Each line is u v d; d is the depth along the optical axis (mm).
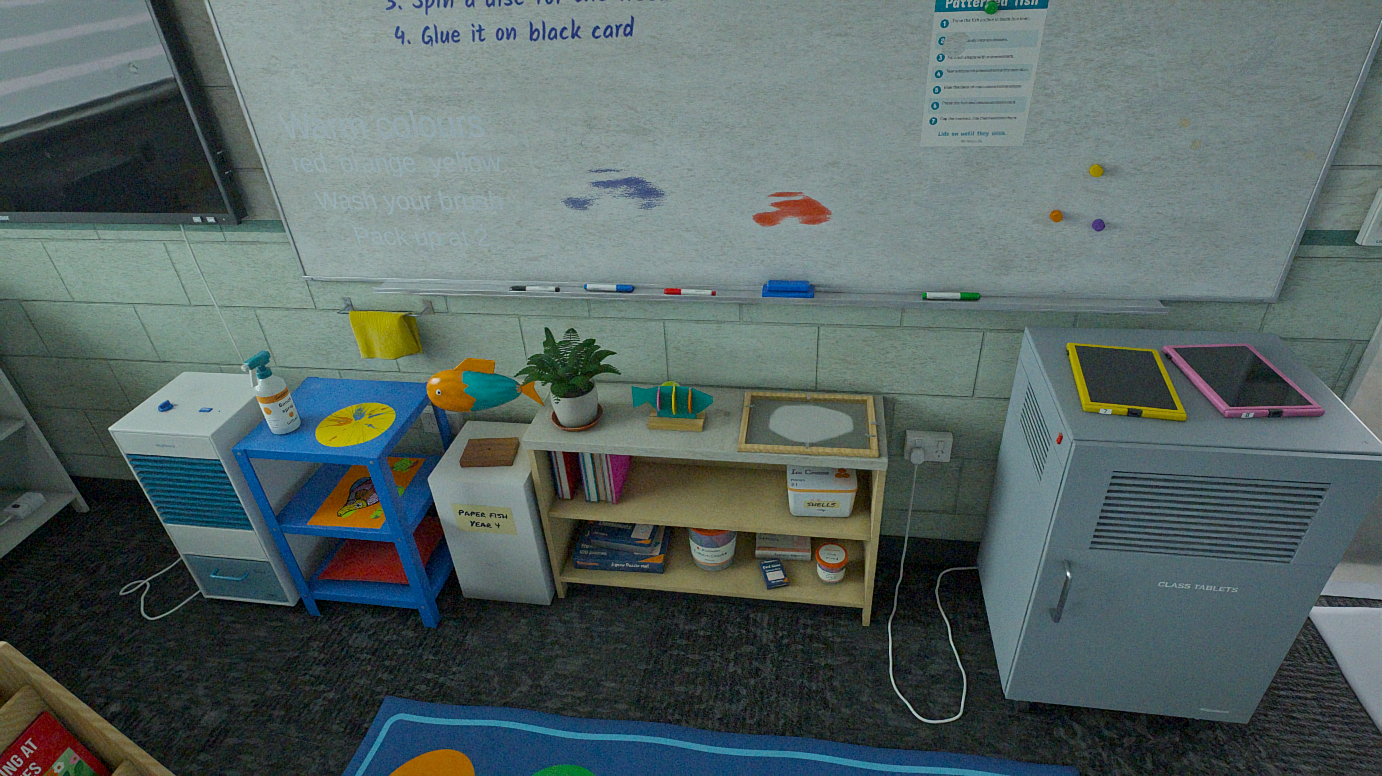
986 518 2069
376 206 1939
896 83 1590
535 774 1805
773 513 2047
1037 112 1577
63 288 2269
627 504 2108
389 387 2136
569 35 1642
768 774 1774
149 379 2416
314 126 1848
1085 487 1443
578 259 1930
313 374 2295
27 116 1888
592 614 2209
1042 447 1590
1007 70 1544
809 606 2176
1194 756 1768
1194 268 1698
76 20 1734
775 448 1828
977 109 1592
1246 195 1599
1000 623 1870
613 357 2089
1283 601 1514
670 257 1886
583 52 1656
